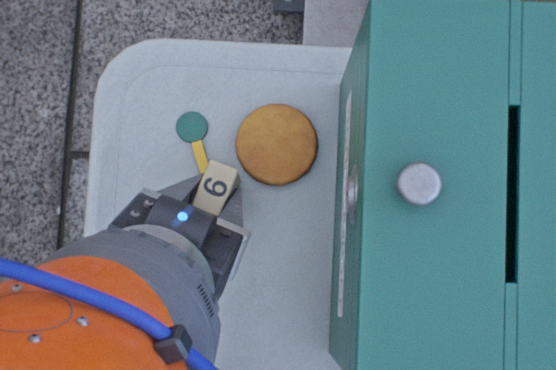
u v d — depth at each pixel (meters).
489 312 0.407
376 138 0.417
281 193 0.611
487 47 0.423
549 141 0.417
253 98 0.619
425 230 0.411
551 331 0.406
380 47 0.422
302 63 0.623
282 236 0.607
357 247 0.428
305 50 0.625
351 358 0.430
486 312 0.407
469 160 0.416
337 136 0.616
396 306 0.407
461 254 0.410
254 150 0.603
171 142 0.615
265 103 0.619
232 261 0.483
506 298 0.408
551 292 0.408
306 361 0.597
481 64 0.421
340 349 0.498
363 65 0.446
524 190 0.414
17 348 0.283
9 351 0.281
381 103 0.419
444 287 0.408
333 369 0.596
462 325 0.406
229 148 0.615
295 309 0.601
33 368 0.276
